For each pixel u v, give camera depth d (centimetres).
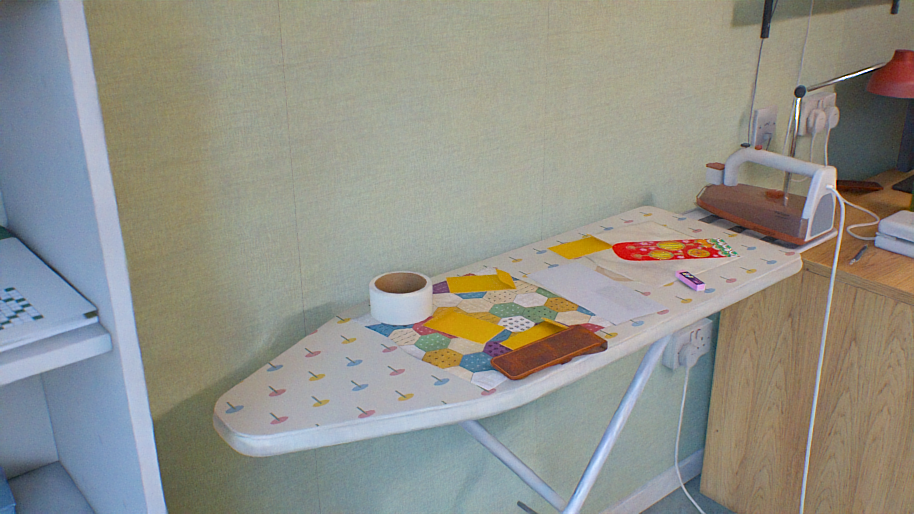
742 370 212.0
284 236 133.2
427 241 152.4
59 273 90.6
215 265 127.1
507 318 132.2
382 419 108.4
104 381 87.5
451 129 148.5
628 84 175.0
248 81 122.0
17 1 77.4
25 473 113.9
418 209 148.9
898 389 182.5
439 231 153.5
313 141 131.7
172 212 120.4
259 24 120.6
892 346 181.2
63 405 105.7
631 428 213.3
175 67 114.8
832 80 188.2
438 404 110.3
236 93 121.4
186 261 123.9
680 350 210.8
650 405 215.9
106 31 107.9
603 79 169.8
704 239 160.9
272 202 130.1
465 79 147.3
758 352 207.1
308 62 127.2
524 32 152.9
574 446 199.8
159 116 115.3
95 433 96.3
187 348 128.0
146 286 121.1
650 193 190.4
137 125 113.8
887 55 243.1
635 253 155.1
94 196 74.7
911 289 176.6
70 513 106.6
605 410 203.7
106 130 111.4
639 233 164.4
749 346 208.7
